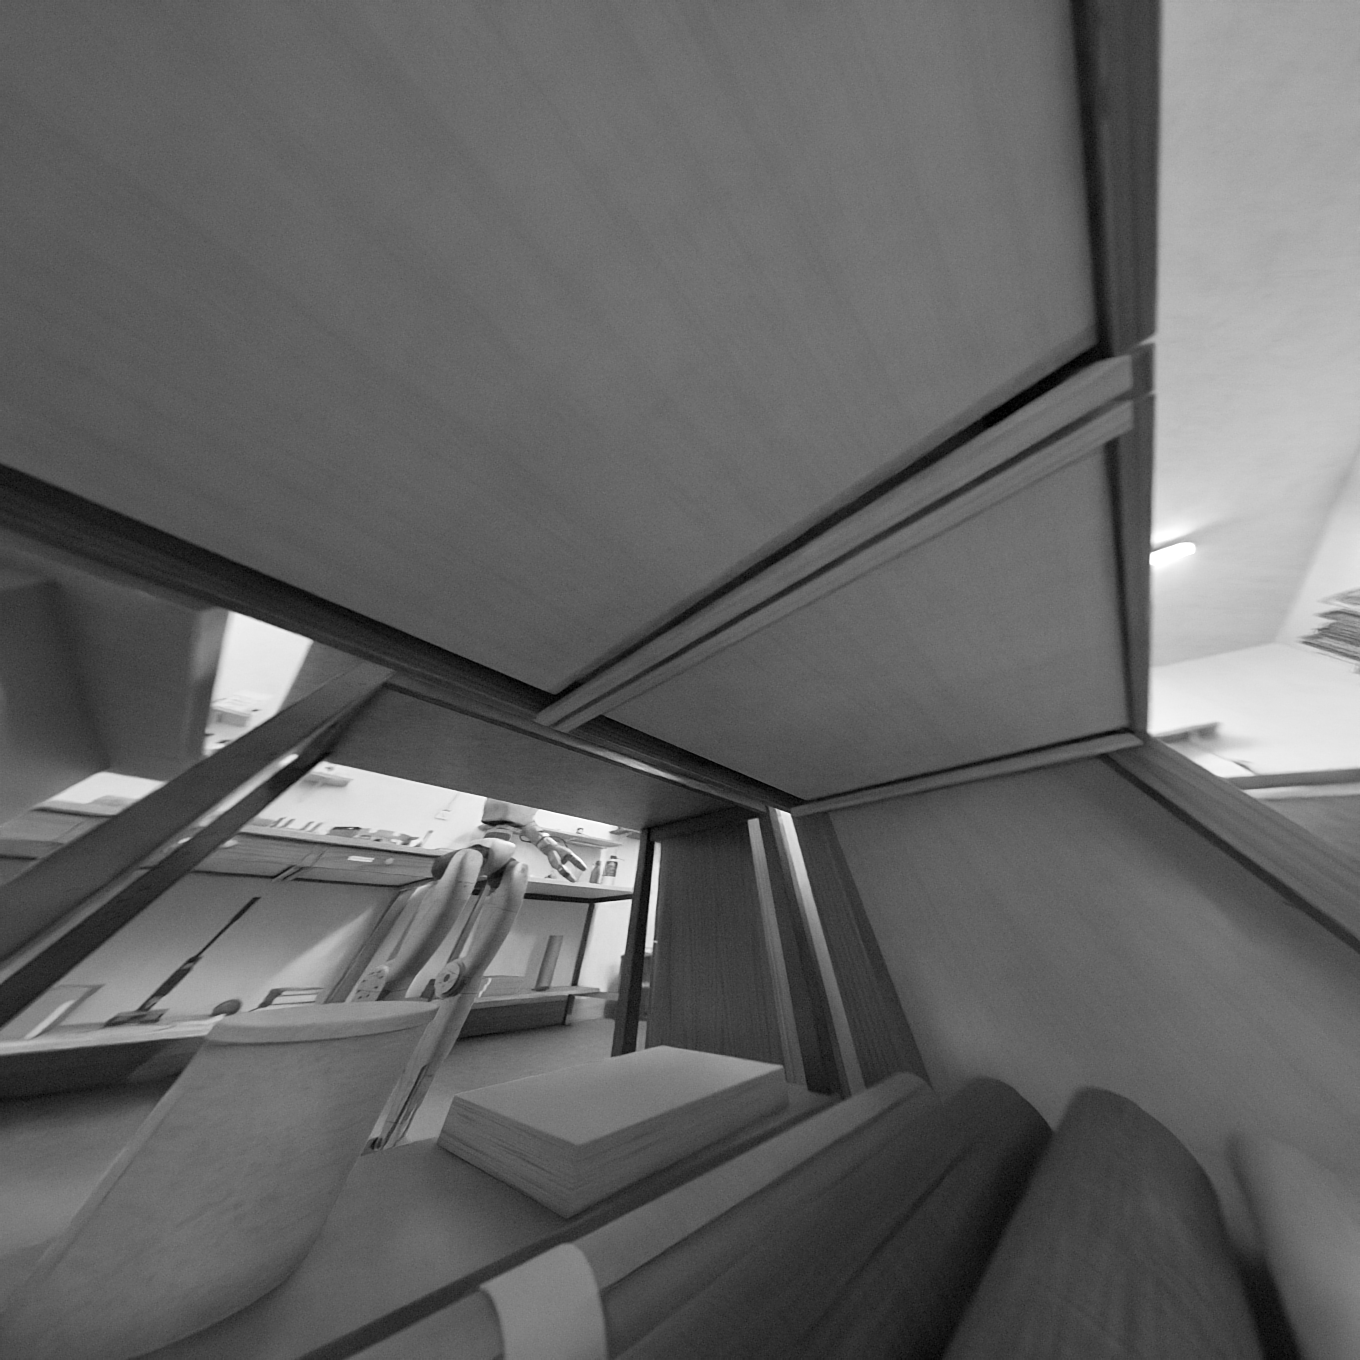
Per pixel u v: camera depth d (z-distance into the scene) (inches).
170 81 4.83
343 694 17.41
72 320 6.66
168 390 7.50
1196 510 60.89
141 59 4.71
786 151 5.28
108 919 19.39
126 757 22.05
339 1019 12.76
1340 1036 13.62
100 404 7.68
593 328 6.78
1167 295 41.04
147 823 11.22
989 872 23.25
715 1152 15.86
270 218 5.74
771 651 14.25
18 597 11.05
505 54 4.70
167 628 13.22
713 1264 6.30
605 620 12.85
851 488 9.18
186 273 6.20
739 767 23.48
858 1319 5.02
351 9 4.47
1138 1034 16.23
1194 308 41.69
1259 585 72.16
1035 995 18.78
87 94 4.90
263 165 5.35
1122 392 7.35
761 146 5.25
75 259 6.07
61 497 10.28
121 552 10.42
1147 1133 9.52
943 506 8.74
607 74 4.81
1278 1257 6.03
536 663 14.77
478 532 10.10
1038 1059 17.43
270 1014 13.83
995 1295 4.72
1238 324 42.44
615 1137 14.16
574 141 5.21
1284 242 37.29
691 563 10.95
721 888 41.54
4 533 10.64
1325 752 69.87
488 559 10.80
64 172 5.39
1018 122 5.11
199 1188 9.61
